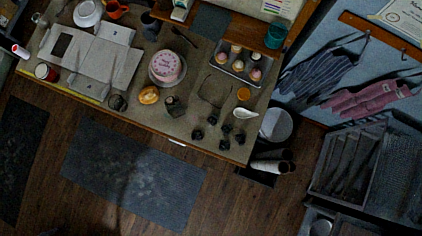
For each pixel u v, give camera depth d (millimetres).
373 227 1374
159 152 2171
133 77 1345
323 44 1022
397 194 1165
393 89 981
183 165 2153
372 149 1530
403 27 698
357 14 758
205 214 2090
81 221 2076
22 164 2152
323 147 2038
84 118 2221
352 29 844
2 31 1999
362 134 1545
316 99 1517
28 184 2126
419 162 1173
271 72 1345
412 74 854
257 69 1275
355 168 1512
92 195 2115
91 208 2096
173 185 2126
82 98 1329
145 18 1334
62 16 1415
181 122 1306
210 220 2082
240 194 2115
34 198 2105
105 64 1356
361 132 1526
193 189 2120
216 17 1155
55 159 2165
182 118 1309
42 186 2124
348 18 783
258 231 2063
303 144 2177
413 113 1209
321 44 1028
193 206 2101
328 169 1857
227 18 1154
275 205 2097
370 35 808
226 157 1280
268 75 1342
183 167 2149
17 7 2084
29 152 2171
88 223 2074
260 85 1329
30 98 2260
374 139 1539
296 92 1630
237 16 1161
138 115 1313
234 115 1310
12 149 2175
